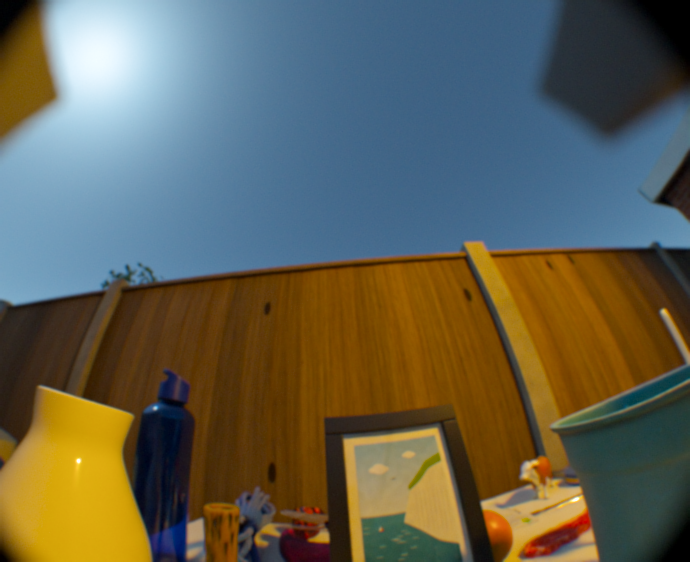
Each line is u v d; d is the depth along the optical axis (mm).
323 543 215
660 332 563
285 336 752
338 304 808
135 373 691
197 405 627
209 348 740
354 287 843
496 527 164
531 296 760
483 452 498
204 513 115
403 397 614
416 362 668
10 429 491
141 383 668
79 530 57
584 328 652
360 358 690
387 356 688
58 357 729
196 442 561
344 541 162
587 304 707
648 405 65
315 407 617
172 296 887
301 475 512
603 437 87
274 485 498
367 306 796
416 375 646
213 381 671
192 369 698
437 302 783
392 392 625
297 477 509
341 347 717
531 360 595
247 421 600
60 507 57
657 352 522
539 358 594
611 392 501
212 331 778
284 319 790
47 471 65
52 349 758
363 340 726
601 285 750
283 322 783
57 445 79
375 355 694
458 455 220
